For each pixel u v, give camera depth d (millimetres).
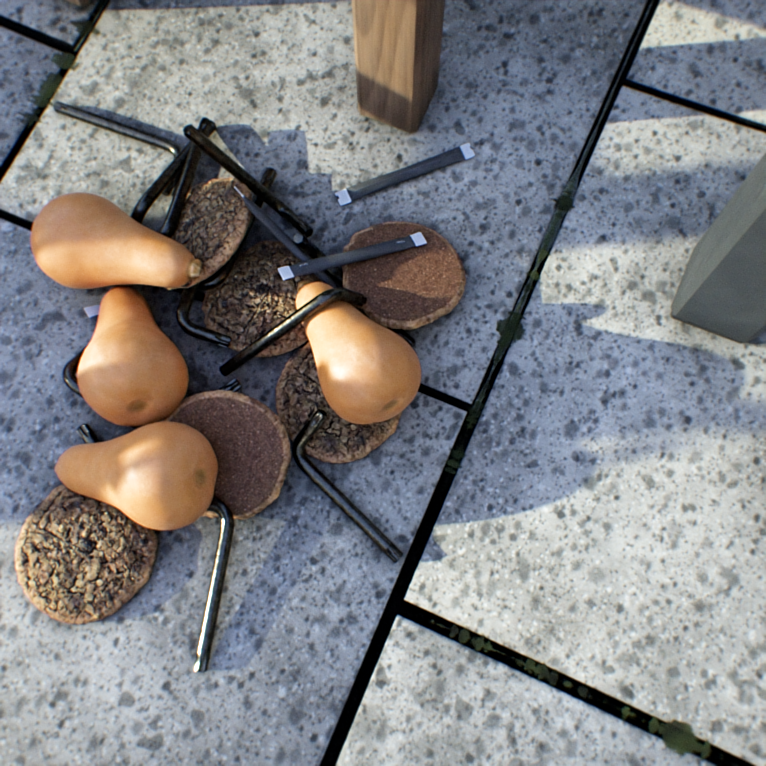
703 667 604
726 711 597
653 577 621
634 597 617
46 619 616
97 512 622
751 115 721
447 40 742
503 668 604
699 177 706
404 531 630
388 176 701
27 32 761
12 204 703
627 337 670
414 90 663
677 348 667
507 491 638
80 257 626
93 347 591
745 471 641
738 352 665
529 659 627
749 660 606
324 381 594
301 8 751
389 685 602
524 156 712
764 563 623
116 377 578
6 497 639
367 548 627
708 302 623
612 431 649
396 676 603
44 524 620
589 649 608
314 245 672
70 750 593
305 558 625
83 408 657
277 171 710
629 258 687
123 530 619
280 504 636
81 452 604
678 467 642
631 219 696
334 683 602
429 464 643
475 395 660
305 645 609
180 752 591
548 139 716
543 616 614
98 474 584
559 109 723
